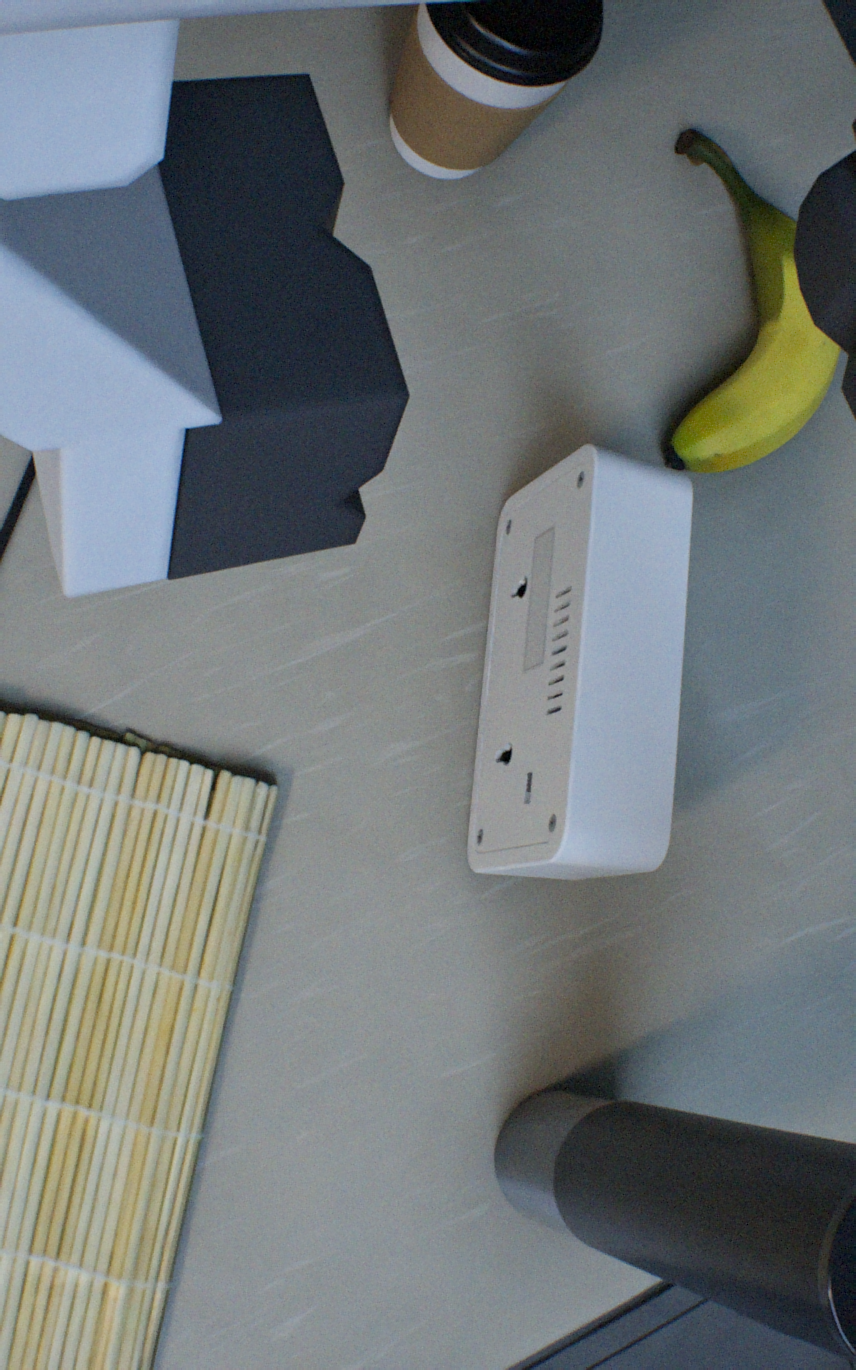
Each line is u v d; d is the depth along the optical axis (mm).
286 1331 502
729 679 597
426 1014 537
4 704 511
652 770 489
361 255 581
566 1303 533
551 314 602
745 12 661
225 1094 510
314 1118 518
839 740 608
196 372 58
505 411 588
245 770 533
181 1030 499
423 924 542
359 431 64
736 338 626
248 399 60
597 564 493
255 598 544
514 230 603
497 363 590
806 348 592
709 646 597
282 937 526
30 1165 479
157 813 513
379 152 591
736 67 653
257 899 526
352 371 62
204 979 505
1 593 517
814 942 588
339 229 580
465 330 589
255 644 542
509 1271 529
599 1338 1282
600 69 631
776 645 606
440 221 594
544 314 601
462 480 577
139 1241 483
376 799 545
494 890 552
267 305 62
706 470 591
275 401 61
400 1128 527
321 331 62
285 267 63
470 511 576
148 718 525
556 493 527
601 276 612
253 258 63
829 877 595
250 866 519
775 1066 574
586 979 557
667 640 499
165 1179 491
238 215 63
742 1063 570
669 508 507
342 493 69
